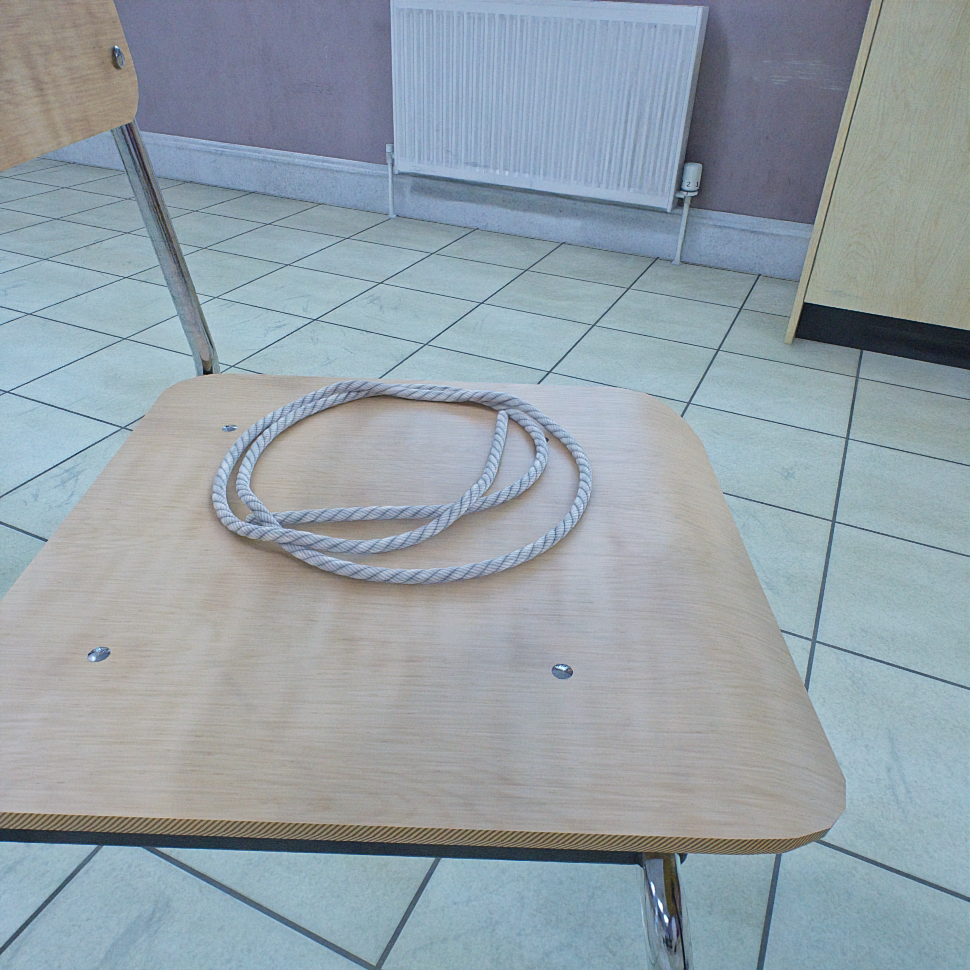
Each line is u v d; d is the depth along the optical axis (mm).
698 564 454
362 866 765
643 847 310
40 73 449
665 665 384
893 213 1653
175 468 517
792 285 2226
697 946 712
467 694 365
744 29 2048
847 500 1324
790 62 2040
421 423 576
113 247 2322
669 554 458
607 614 413
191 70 2806
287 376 631
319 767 329
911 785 861
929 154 1577
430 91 2392
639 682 374
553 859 329
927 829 817
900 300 1727
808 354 1827
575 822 311
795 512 1290
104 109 504
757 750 345
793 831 313
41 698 355
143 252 2292
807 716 380
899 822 823
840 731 920
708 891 755
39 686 361
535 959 699
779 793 328
